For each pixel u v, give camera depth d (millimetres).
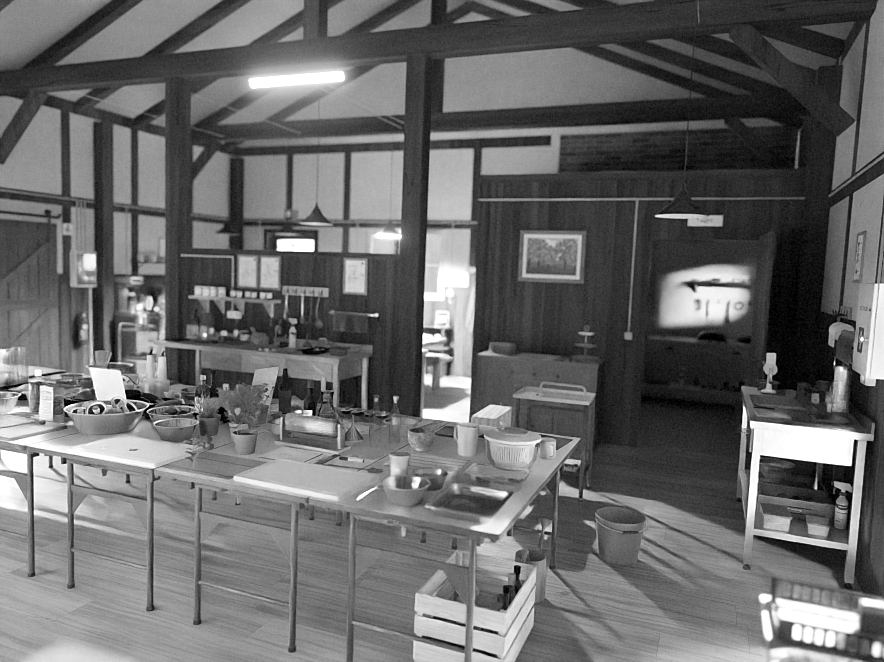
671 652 3037
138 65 6938
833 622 1805
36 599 3293
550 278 6853
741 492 4665
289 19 8765
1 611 3173
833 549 4301
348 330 6178
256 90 10176
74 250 9118
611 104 7996
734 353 8574
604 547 3966
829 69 5697
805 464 5099
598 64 9559
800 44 5813
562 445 3675
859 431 3684
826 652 1676
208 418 3570
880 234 3900
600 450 6516
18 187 8338
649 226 6484
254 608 3280
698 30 5010
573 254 6762
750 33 4854
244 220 12005
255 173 11872
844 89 5519
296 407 4354
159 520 4342
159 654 2871
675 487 5448
